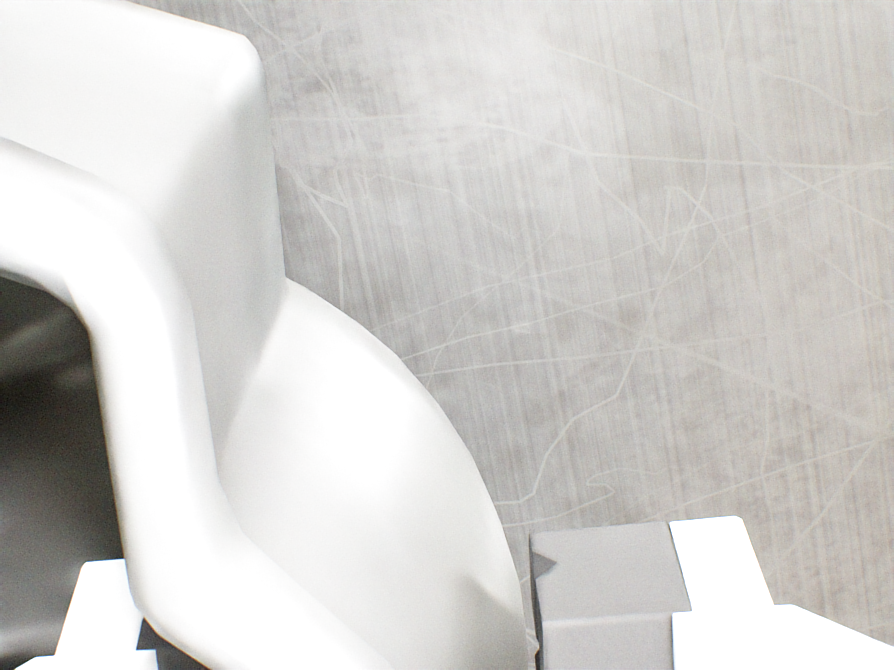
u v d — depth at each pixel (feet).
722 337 0.741
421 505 0.563
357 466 0.546
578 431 0.764
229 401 0.514
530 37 0.711
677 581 0.485
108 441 0.420
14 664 0.791
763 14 0.695
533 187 0.731
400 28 0.716
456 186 0.735
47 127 0.475
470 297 0.750
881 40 0.693
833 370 0.740
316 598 0.474
